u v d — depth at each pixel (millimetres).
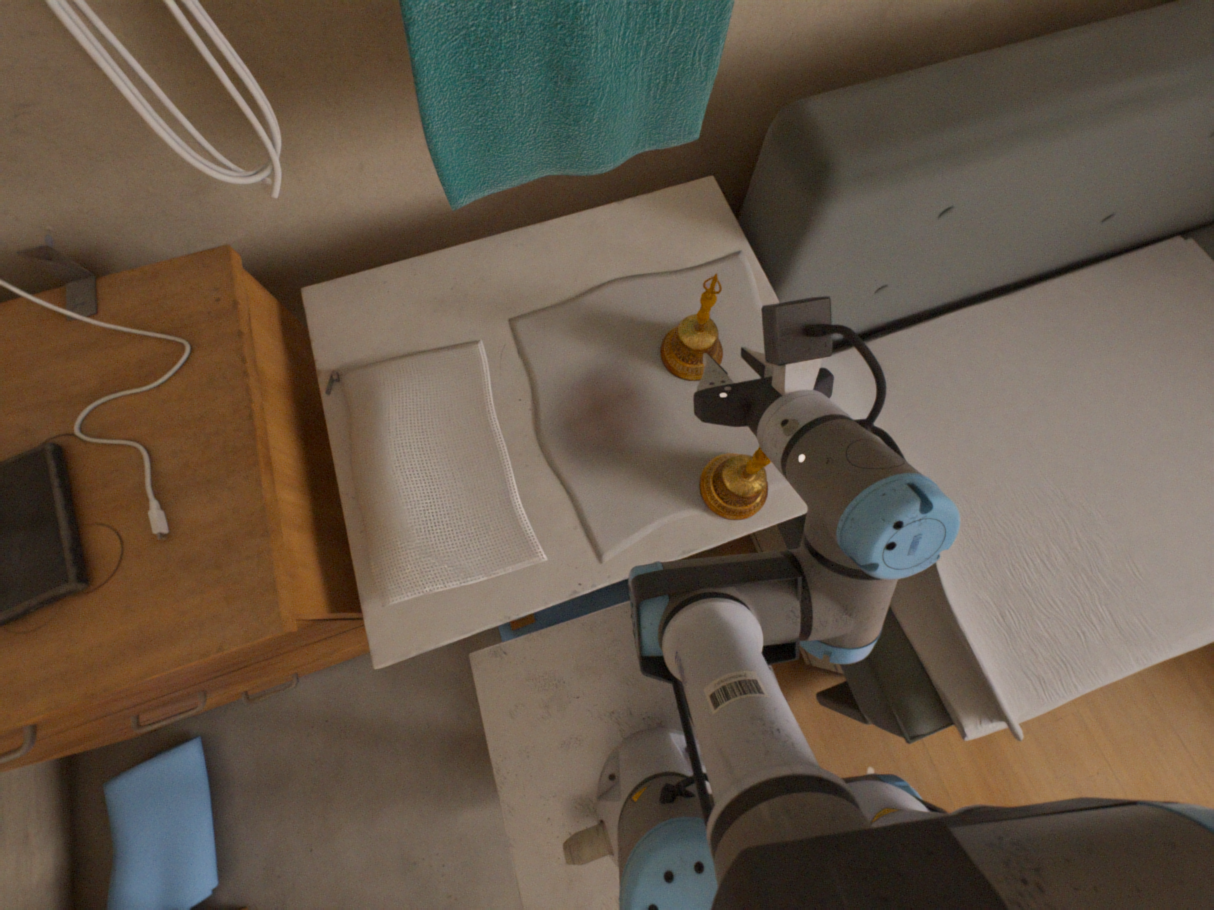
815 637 343
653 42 447
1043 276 1132
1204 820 164
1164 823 166
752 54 741
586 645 547
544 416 623
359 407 625
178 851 1045
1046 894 147
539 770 510
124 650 452
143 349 545
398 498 566
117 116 551
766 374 479
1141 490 933
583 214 721
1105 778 1167
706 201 730
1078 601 869
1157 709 1214
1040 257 1015
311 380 715
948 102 614
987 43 873
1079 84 627
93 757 1162
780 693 256
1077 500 925
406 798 1145
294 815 1132
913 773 1166
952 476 936
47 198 600
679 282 686
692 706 265
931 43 832
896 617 859
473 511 586
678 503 591
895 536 275
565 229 712
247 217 706
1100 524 912
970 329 1035
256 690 1091
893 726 835
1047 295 1063
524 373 642
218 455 510
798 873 156
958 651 823
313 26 537
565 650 545
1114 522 914
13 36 469
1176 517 918
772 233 702
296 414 638
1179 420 978
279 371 631
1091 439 963
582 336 659
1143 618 861
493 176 515
